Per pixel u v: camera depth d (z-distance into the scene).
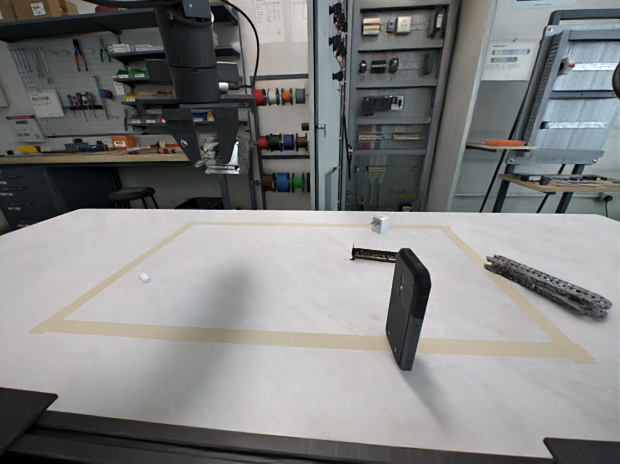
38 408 0.200
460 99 1.600
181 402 0.238
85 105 1.994
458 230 0.607
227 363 0.278
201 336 0.314
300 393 0.245
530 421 0.216
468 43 1.507
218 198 1.985
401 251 0.251
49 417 0.199
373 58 1.748
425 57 1.706
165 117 0.309
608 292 0.375
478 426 0.213
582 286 0.391
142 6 0.235
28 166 1.724
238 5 1.751
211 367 0.273
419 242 0.550
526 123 1.579
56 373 0.268
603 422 0.212
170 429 0.190
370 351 0.289
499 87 1.815
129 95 1.905
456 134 1.648
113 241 0.588
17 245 0.577
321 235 0.596
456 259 0.478
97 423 0.195
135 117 1.985
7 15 1.647
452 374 0.259
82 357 0.287
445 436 0.207
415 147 1.971
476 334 0.308
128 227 0.670
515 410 0.224
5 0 1.618
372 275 0.434
